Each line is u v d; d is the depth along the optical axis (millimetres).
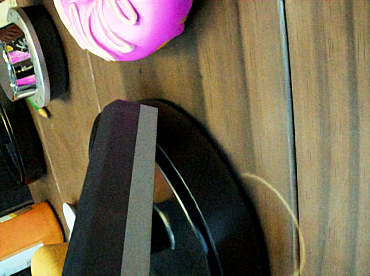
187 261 248
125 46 193
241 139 208
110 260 54
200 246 206
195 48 212
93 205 61
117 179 67
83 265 52
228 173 216
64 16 223
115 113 82
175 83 238
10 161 613
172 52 230
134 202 64
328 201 175
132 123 81
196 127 227
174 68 233
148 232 59
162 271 286
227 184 213
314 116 166
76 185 466
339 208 171
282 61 170
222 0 185
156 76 251
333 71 151
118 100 87
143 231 59
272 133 189
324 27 148
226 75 201
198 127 234
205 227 205
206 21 198
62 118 424
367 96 143
